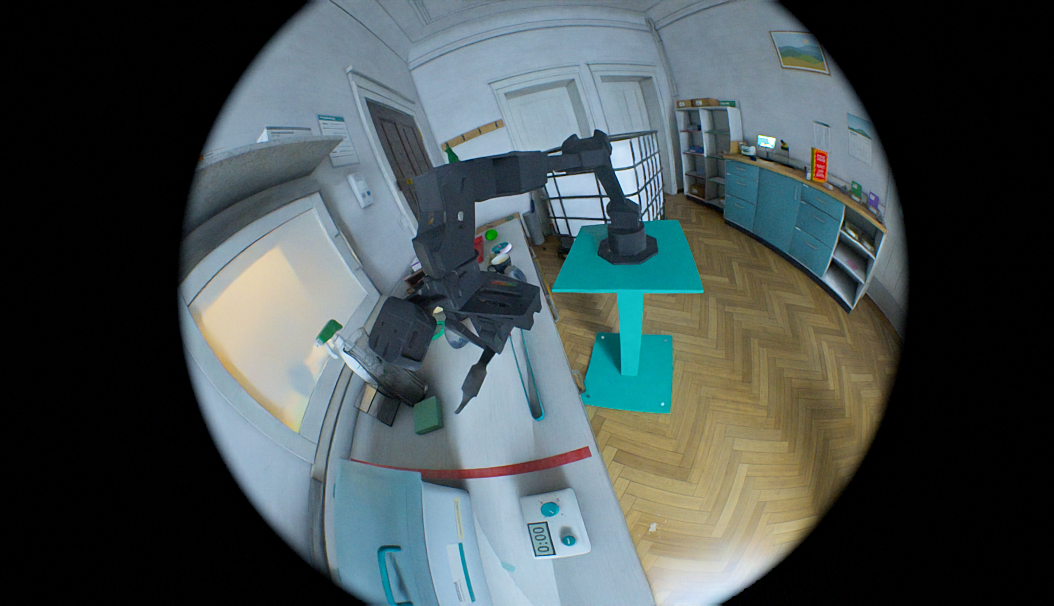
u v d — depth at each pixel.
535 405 0.320
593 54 1.659
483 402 0.348
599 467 0.210
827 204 0.467
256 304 0.151
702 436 0.677
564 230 2.115
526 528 0.141
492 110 1.987
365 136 0.699
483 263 0.818
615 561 0.082
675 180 2.904
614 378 1.145
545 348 0.413
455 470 0.242
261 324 0.157
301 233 0.330
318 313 0.361
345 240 0.496
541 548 0.112
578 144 0.349
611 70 1.807
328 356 0.350
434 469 0.244
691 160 2.445
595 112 2.194
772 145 0.963
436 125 1.924
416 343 0.128
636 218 0.575
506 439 0.280
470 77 1.657
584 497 0.179
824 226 0.567
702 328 1.168
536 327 0.467
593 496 0.177
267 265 0.198
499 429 0.297
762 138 1.052
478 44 1.376
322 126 0.365
